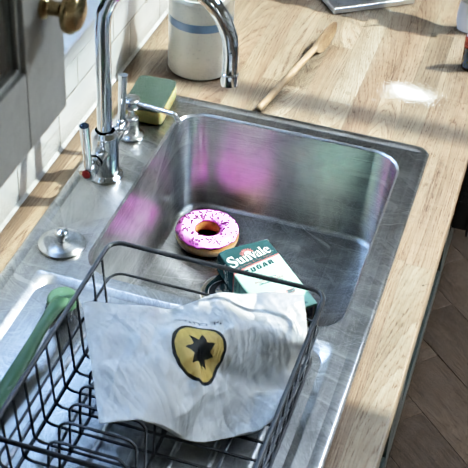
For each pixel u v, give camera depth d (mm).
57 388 1529
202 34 2044
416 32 2275
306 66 2159
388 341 1617
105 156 1816
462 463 2664
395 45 2233
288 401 1423
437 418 2767
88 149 1758
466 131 2020
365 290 1691
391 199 1859
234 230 2011
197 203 2112
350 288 1960
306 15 2307
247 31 2248
